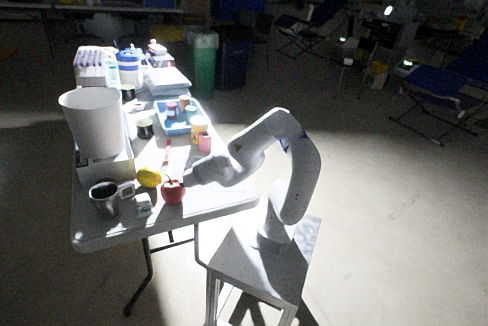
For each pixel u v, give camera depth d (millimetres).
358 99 3973
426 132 3284
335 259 1689
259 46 6085
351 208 2077
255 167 805
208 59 3154
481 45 3239
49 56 4278
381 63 4255
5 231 1633
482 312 1493
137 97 1574
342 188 2264
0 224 1670
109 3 4103
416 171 2572
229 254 1002
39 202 1841
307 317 1387
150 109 1465
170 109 1347
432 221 2041
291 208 789
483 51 3189
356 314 1422
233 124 2994
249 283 917
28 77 3535
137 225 831
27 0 3729
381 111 3686
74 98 922
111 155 948
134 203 903
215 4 7119
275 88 4019
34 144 2367
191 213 892
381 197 2215
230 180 823
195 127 1183
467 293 1579
